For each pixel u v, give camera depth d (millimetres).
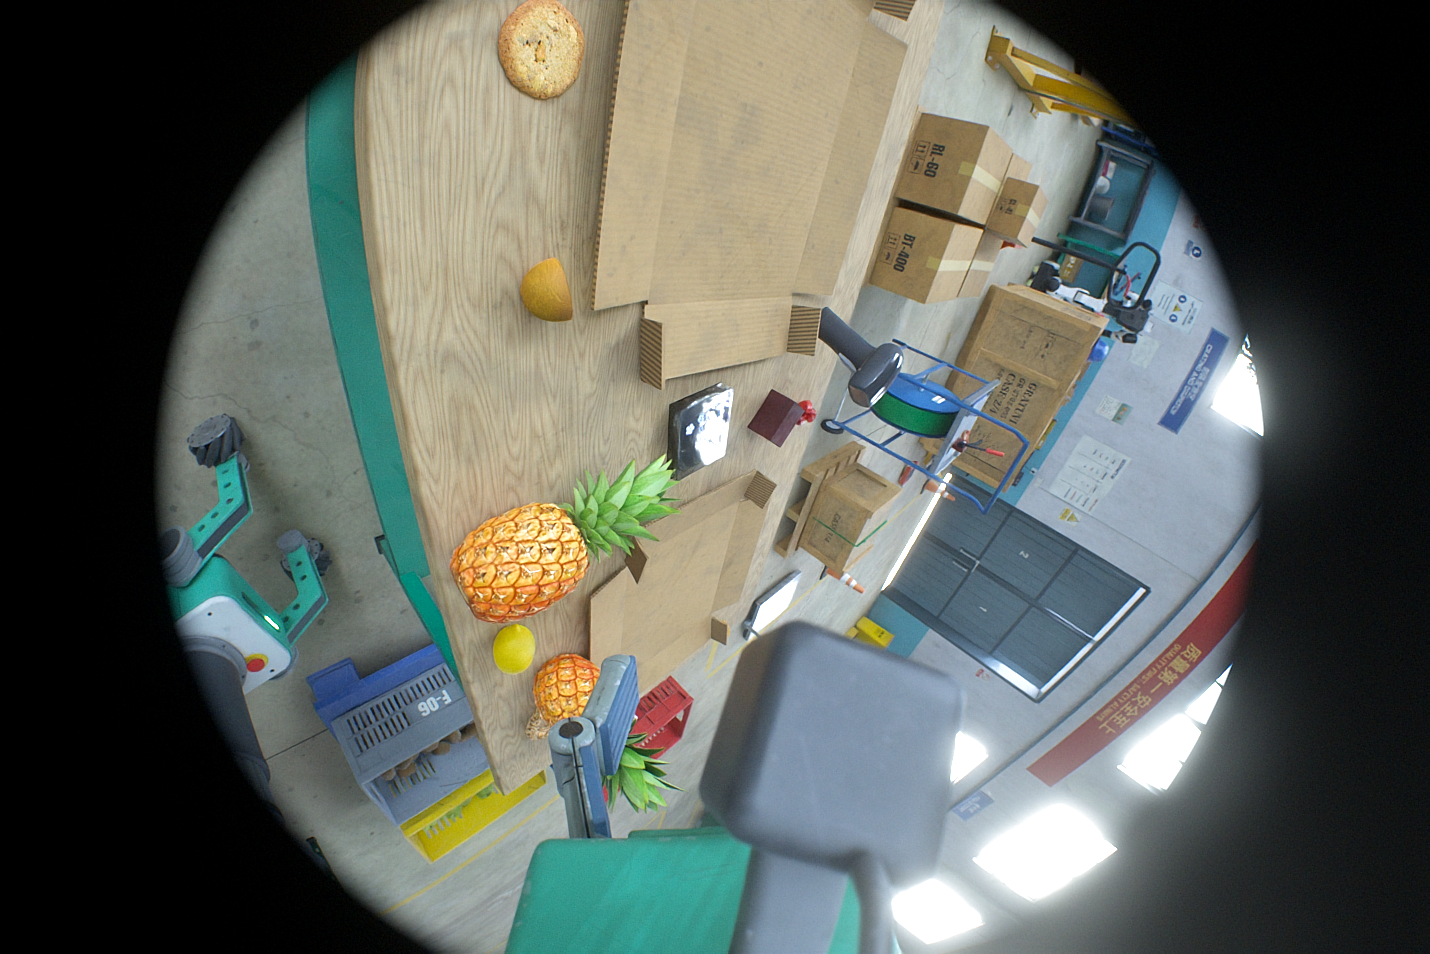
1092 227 5632
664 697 2051
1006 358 4335
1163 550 6241
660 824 6660
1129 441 6213
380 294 329
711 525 892
